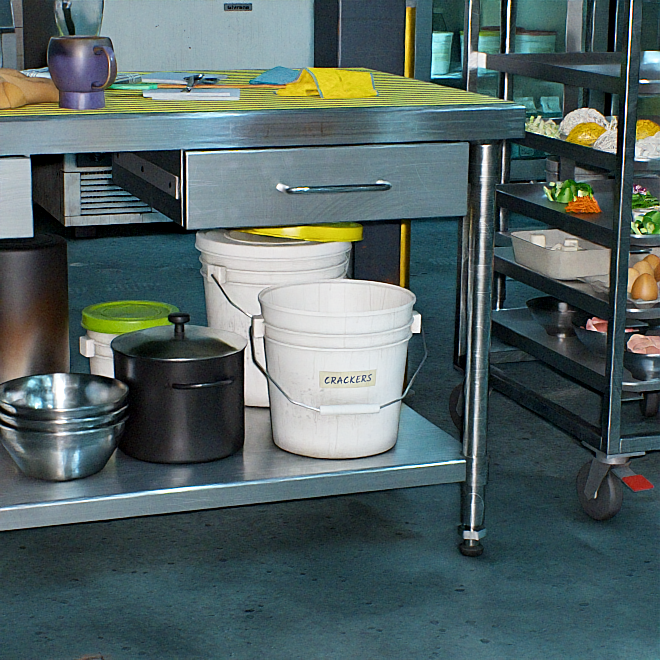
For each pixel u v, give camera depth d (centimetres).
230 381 252.7
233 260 280.3
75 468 246.3
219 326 286.4
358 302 274.6
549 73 285.0
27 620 238.5
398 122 240.9
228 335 262.1
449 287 460.4
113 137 227.3
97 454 246.5
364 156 239.5
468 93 263.6
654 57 320.7
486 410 259.7
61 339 271.4
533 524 279.3
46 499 240.0
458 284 321.4
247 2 522.1
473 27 309.6
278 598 247.4
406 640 233.5
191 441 254.8
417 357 385.7
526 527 277.8
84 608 242.9
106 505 242.3
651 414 338.8
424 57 544.2
